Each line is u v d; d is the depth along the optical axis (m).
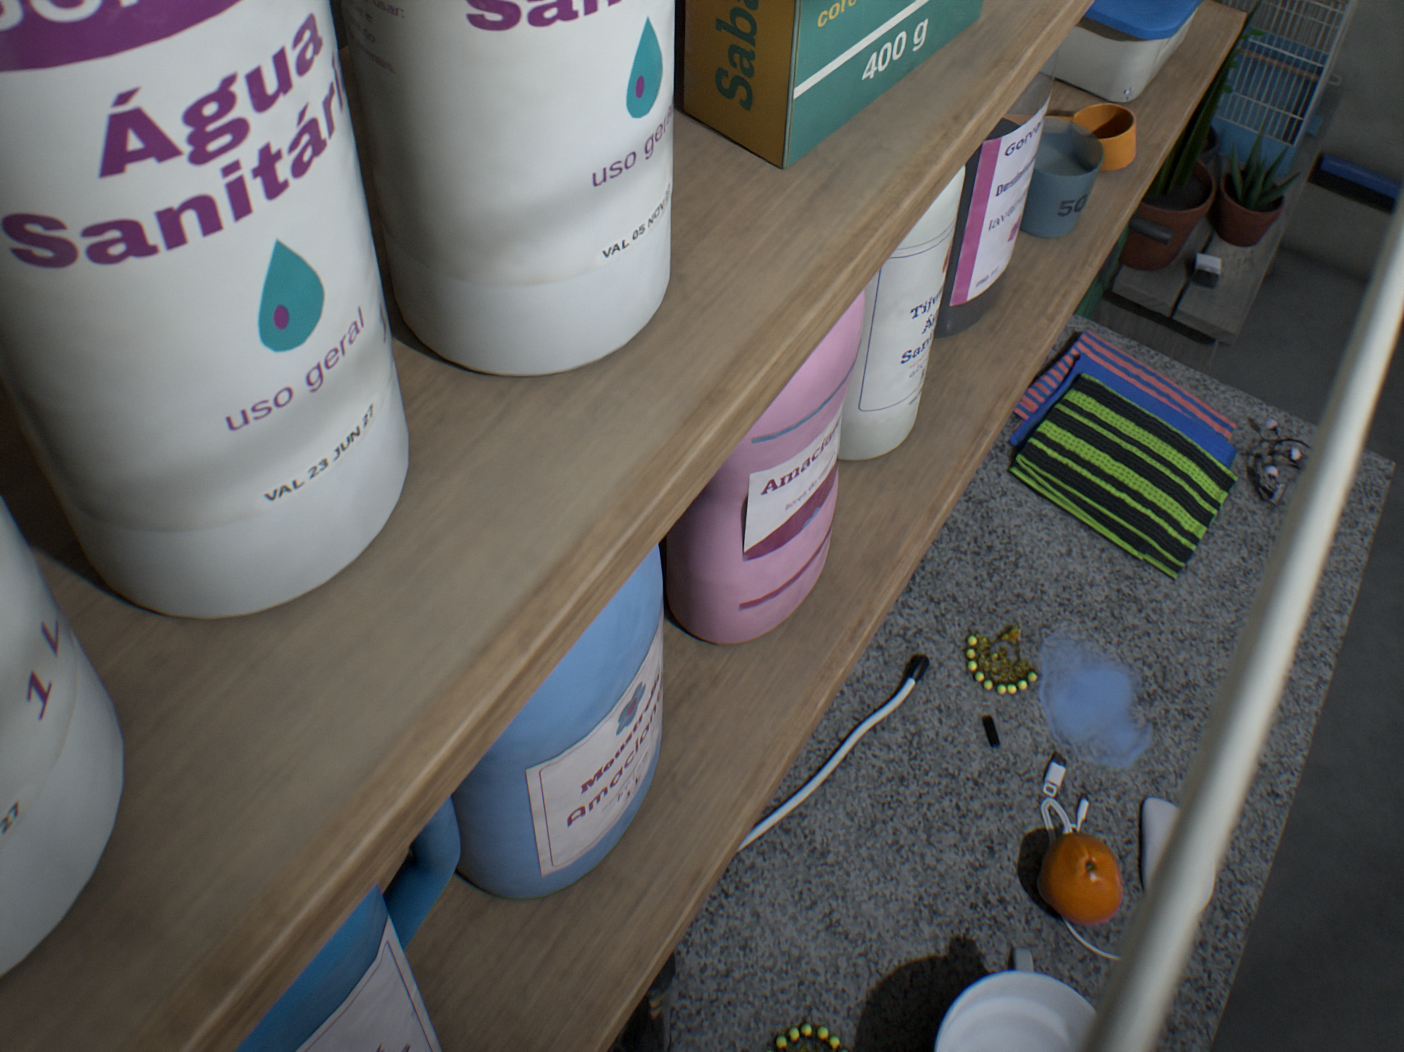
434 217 0.312
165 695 0.272
